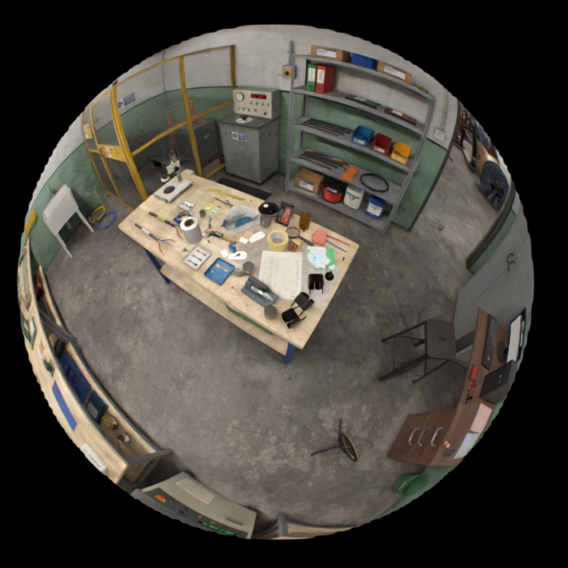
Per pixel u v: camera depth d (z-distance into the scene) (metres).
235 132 2.350
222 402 1.652
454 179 3.463
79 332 1.853
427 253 2.414
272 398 1.680
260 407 1.642
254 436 1.521
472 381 0.996
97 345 1.808
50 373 0.820
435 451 0.816
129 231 1.390
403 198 2.301
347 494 1.210
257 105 2.166
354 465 1.367
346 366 1.805
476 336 1.151
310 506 1.166
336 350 1.875
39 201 1.556
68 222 2.197
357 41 0.931
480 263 2.108
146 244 1.328
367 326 1.979
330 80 1.533
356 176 2.243
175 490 0.888
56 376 0.836
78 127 1.518
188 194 1.558
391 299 2.112
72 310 1.974
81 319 1.931
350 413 1.606
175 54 1.721
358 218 2.525
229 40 1.434
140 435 1.272
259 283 1.126
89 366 1.687
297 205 2.721
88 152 2.117
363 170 2.317
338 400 1.665
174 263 1.255
